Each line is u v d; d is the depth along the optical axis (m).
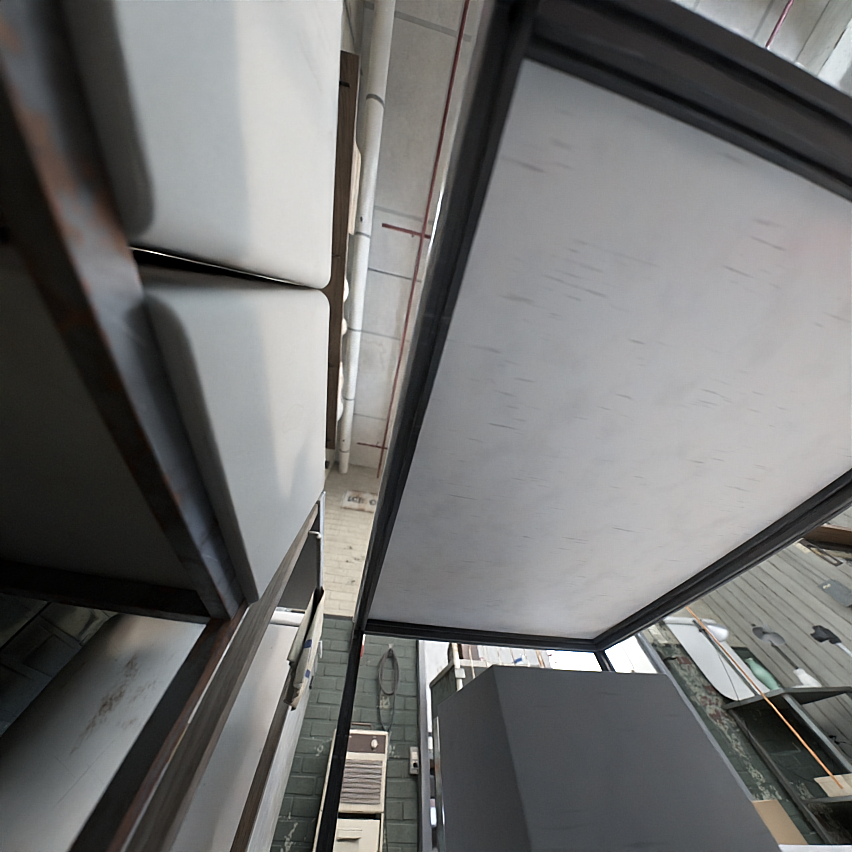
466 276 0.306
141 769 0.255
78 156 0.126
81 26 0.111
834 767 1.735
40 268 0.135
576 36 0.185
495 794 0.329
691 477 0.482
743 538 0.591
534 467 0.471
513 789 0.301
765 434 0.425
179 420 0.227
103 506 0.306
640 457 0.455
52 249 0.130
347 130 1.252
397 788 1.361
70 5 0.108
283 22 0.212
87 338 0.156
